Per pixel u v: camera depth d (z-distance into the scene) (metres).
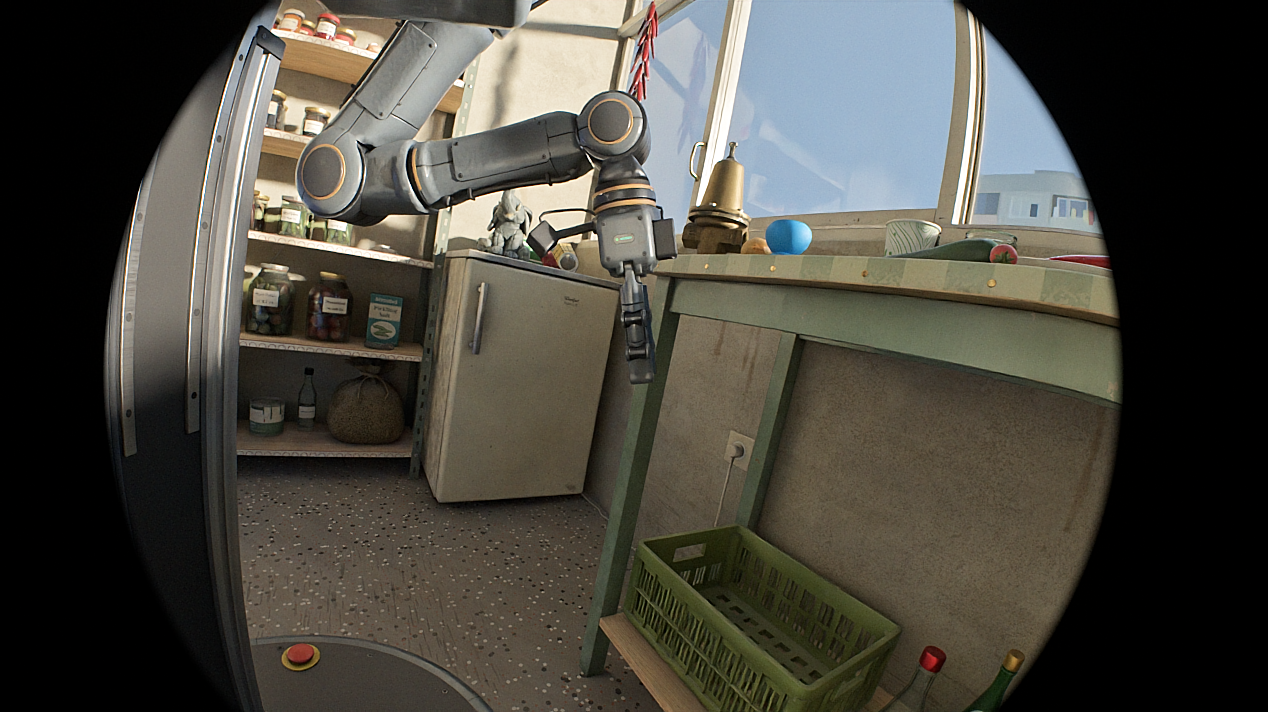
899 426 0.810
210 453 0.305
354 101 0.428
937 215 0.782
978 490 0.682
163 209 0.224
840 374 0.924
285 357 1.563
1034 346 0.334
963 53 0.719
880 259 0.421
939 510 0.732
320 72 1.358
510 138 0.416
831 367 0.943
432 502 1.477
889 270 0.413
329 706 0.440
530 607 1.065
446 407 1.373
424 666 0.538
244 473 1.356
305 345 1.338
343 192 0.435
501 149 0.420
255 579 0.916
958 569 0.691
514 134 0.415
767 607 0.913
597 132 0.392
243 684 0.356
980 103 0.739
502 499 1.603
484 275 1.311
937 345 0.406
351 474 1.541
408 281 1.733
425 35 0.405
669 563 0.903
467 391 1.364
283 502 1.257
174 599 0.265
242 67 0.248
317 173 0.432
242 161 0.286
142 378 0.232
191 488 0.287
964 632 0.664
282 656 0.484
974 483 0.688
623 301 0.417
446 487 1.398
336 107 1.456
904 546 0.777
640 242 0.401
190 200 0.245
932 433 0.757
